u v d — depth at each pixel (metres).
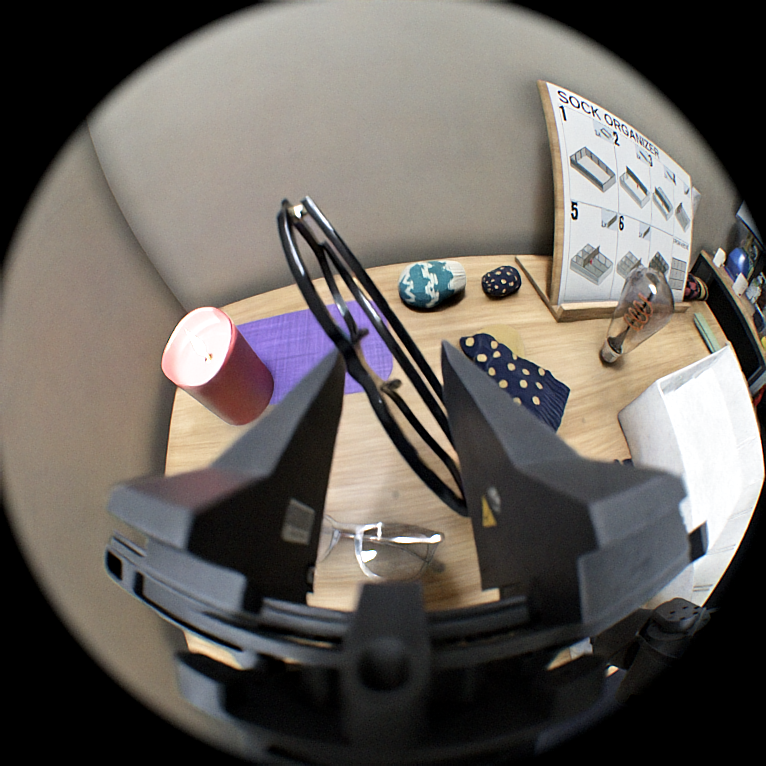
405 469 0.224
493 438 0.055
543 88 0.107
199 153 0.161
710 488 0.135
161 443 0.265
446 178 0.261
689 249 0.210
